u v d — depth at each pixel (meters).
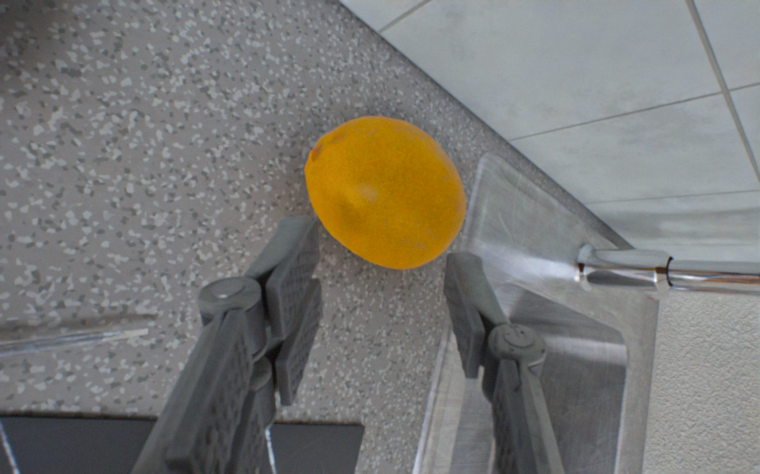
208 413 0.068
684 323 0.591
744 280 0.333
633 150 0.316
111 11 0.167
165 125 0.180
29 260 0.151
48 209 0.154
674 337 0.595
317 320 0.151
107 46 0.166
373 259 0.206
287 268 0.111
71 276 0.159
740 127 0.261
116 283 0.168
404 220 0.186
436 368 0.293
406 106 0.275
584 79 0.252
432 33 0.245
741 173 0.311
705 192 0.353
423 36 0.249
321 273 0.232
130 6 0.171
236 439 0.091
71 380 0.159
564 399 0.572
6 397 0.147
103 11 0.165
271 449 0.209
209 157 0.192
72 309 0.159
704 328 0.572
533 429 0.081
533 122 0.311
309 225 0.138
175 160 0.183
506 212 0.348
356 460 0.245
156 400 0.178
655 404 0.587
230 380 0.081
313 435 0.225
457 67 0.270
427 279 0.288
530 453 0.076
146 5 0.175
